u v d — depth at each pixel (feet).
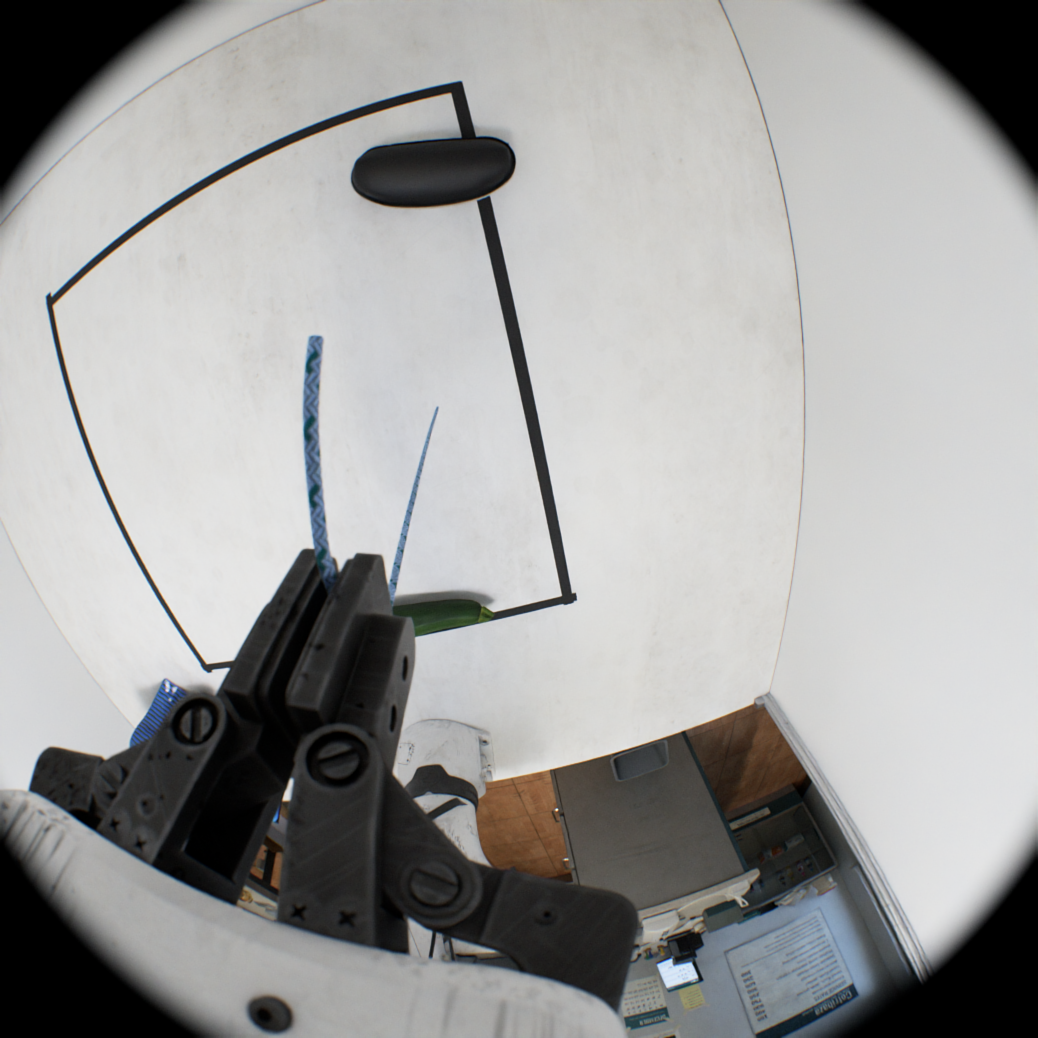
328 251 1.280
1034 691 0.622
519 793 6.748
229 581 1.769
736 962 5.658
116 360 1.258
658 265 1.444
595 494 1.817
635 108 1.149
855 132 0.796
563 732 2.468
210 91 0.845
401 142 1.138
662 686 2.405
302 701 0.185
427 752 2.119
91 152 0.772
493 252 1.368
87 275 1.054
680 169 1.274
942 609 1.099
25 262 0.880
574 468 1.756
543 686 2.262
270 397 1.470
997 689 0.796
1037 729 0.574
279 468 1.592
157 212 1.041
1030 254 0.423
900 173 0.730
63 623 1.729
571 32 0.967
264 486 1.612
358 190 1.095
